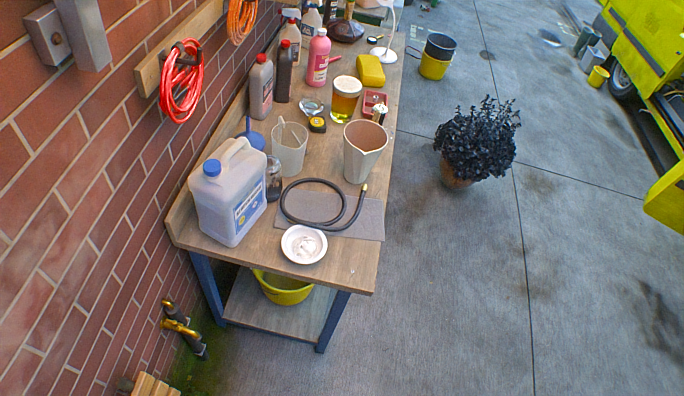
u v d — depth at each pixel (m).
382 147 1.112
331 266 1.060
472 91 3.303
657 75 3.037
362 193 1.221
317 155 1.322
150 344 1.032
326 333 1.463
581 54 4.320
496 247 2.239
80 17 0.412
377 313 1.879
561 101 3.509
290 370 1.640
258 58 1.223
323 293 1.742
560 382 1.725
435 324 1.877
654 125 3.631
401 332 1.829
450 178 2.348
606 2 4.399
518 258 2.208
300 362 1.671
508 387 1.692
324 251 1.040
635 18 3.436
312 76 1.530
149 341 1.022
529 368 1.765
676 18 2.887
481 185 2.558
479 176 2.124
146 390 0.845
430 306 1.939
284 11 1.440
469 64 3.621
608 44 3.991
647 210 2.053
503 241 2.276
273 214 1.143
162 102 0.715
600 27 4.200
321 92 1.553
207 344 1.655
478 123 2.107
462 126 2.360
